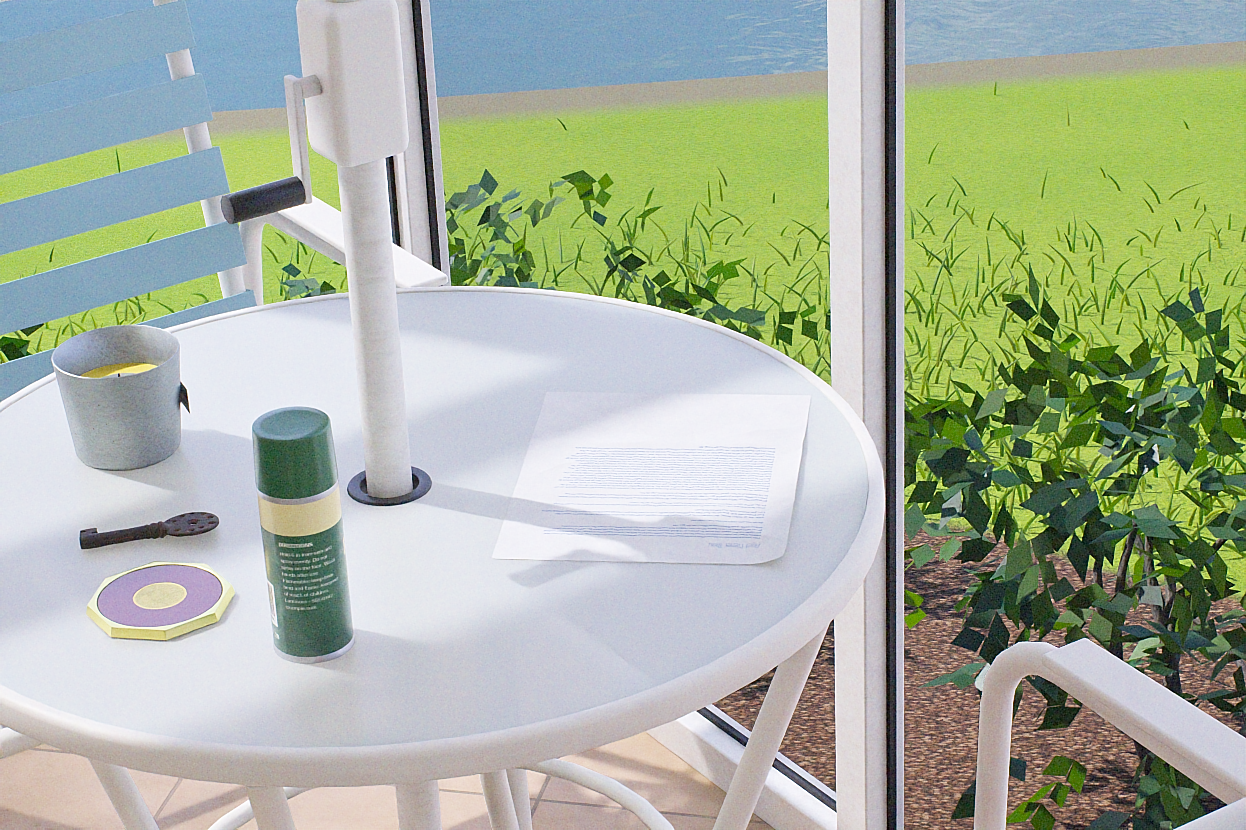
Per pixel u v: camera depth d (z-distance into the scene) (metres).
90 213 2.935
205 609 2.031
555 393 2.337
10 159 2.886
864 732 2.815
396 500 2.178
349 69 2.020
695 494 2.169
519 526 2.136
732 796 2.264
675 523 2.130
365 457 2.187
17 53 2.881
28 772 3.177
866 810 2.855
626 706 1.905
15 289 2.899
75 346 2.274
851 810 2.877
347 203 2.086
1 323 2.894
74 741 1.918
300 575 1.943
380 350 2.135
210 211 3.018
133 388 2.210
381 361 2.139
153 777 3.158
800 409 2.292
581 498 2.172
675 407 2.305
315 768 1.869
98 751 1.910
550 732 1.885
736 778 2.259
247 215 2.036
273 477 1.913
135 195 2.960
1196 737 1.970
